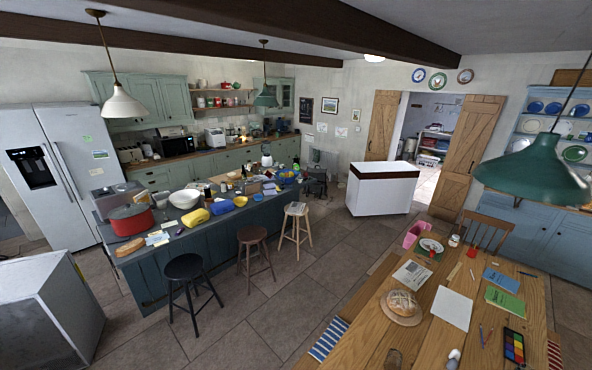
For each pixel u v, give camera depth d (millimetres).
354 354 1238
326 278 2663
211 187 2677
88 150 2641
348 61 4180
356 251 3099
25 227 3023
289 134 5371
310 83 4902
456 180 3509
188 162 3744
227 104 4520
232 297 2399
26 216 2998
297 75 5073
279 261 2892
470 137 3224
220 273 2689
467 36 1877
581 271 2621
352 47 1399
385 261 2308
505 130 3021
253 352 1923
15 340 1477
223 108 4486
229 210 2202
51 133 2385
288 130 5813
